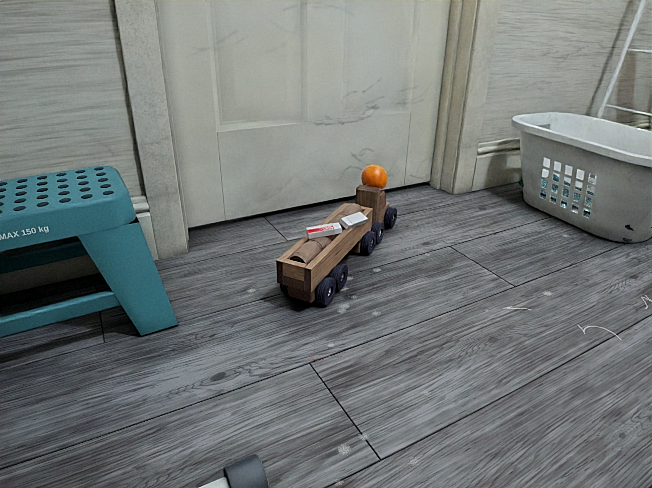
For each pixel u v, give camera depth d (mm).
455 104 1232
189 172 1007
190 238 1046
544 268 947
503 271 934
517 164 1400
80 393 616
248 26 939
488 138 1313
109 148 830
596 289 876
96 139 812
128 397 613
